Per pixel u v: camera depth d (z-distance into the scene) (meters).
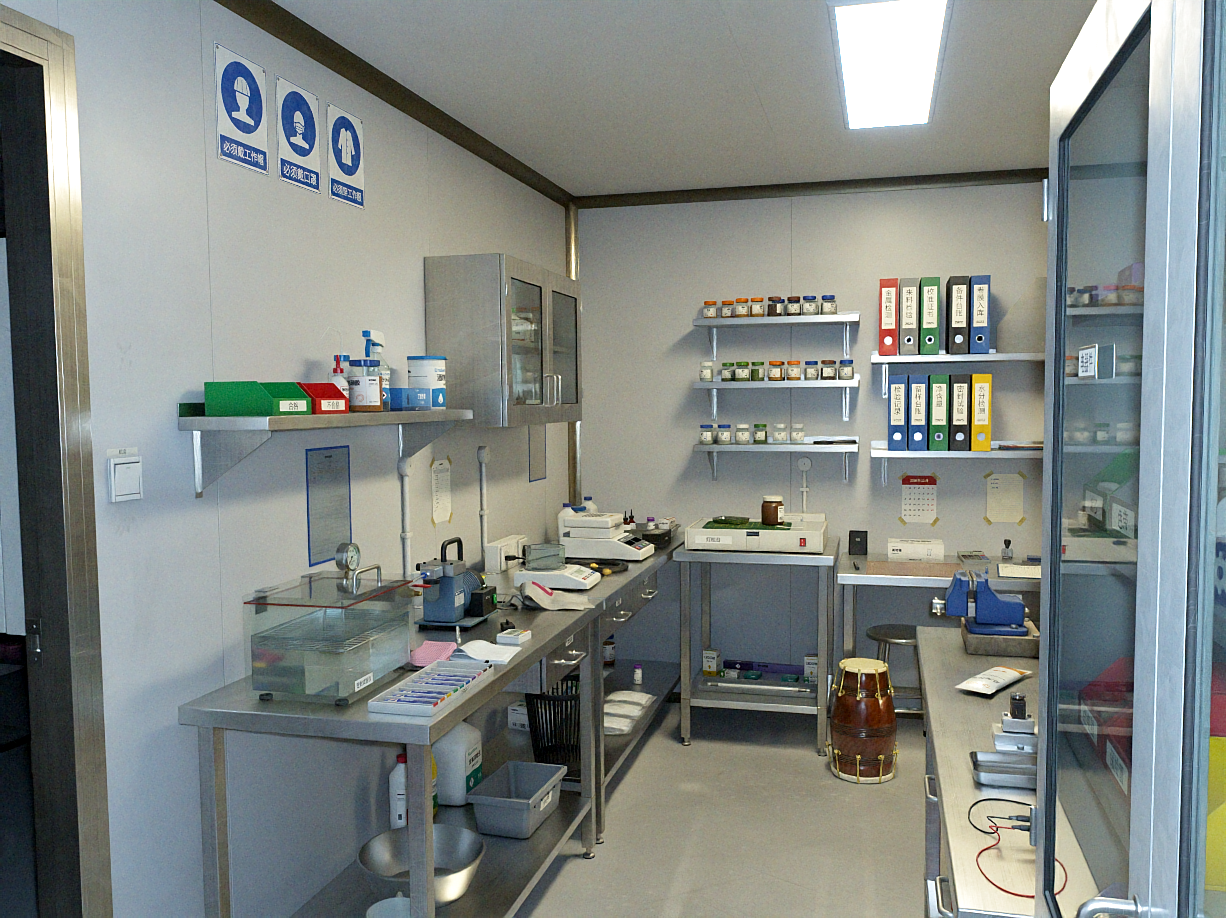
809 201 4.580
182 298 2.196
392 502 3.146
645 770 3.980
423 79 3.026
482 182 3.827
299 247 2.633
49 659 1.906
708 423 4.765
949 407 4.292
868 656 4.651
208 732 2.139
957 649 2.415
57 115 1.852
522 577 3.379
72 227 1.889
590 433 4.914
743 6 2.483
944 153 4.013
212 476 2.236
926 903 2.644
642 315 4.810
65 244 1.873
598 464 4.915
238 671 2.398
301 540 2.654
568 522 4.004
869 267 4.533
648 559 3.990
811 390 4.634
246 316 2.417
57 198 1.854
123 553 2.031
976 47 2.791
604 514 4.080
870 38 2.688
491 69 2.940
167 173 2.146
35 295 1.858
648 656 4.917
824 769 3.973
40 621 1.920
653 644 4.906
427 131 3.365
